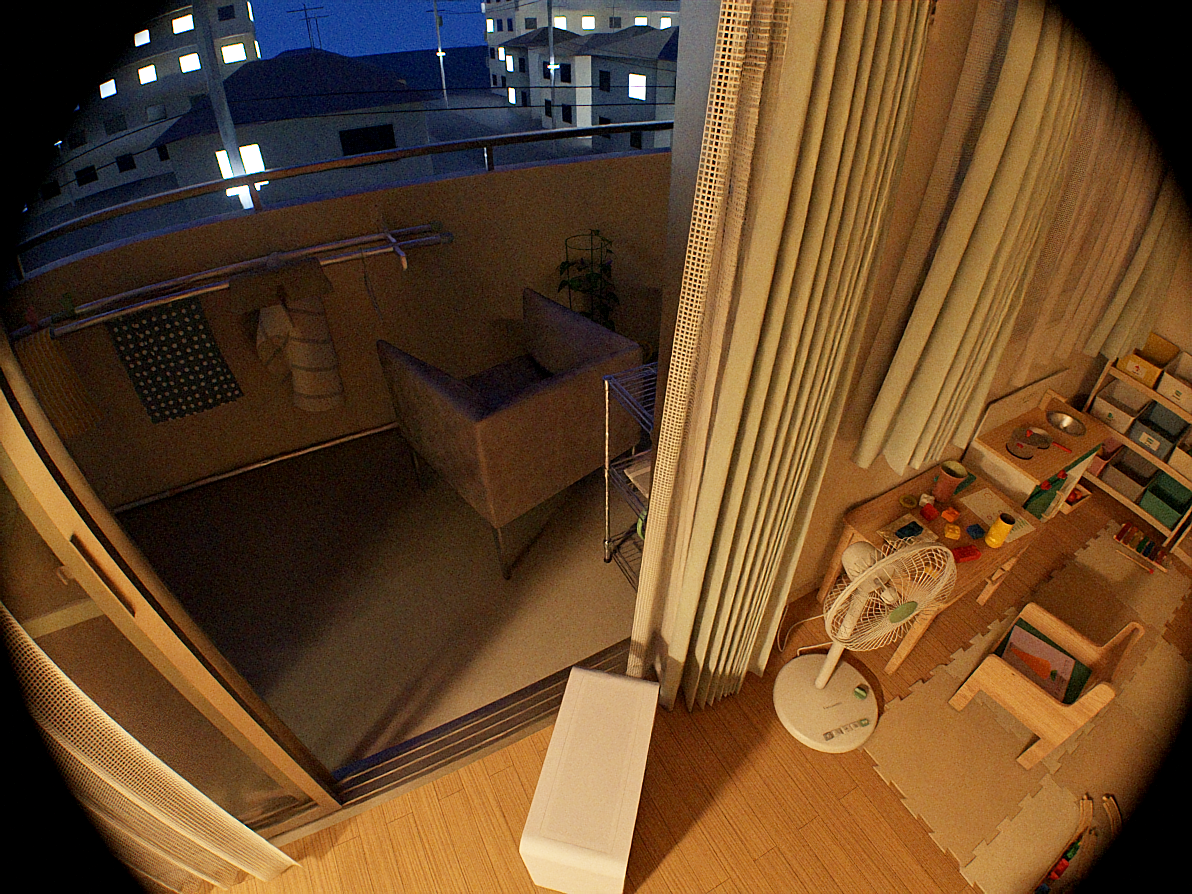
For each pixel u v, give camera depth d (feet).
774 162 2.252
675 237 3.168
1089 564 6.718
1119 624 5.977
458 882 4.239
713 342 3.355
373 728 5.240
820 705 5.320
